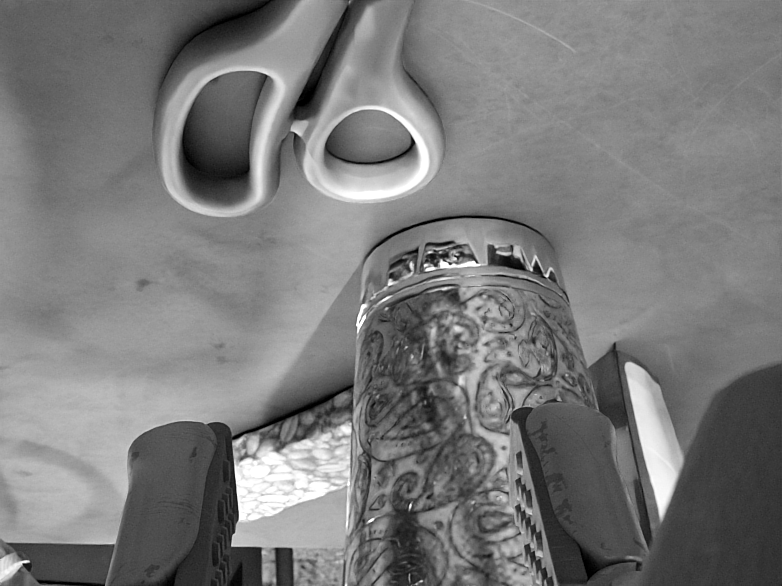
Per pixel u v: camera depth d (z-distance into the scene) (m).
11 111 0.392
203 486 0.192
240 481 0.568
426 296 0.432
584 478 0.190
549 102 0.403
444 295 0.431
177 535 0.183
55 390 0.527
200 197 0.412
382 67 0.368
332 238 0.454
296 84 0.372
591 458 0.195
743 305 0.506
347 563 0.414
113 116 0.396
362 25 0.354
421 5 0.366
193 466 0.195
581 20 0.375
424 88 0.394
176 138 0.387
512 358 0.419
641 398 0.525
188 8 0.362
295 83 0.371
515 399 0.411
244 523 0.643
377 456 0.416
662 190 0.443
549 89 0.398
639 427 0.518
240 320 0.493
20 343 0.497
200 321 0.492
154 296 0.477
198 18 0.365
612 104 0.405
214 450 0.199
